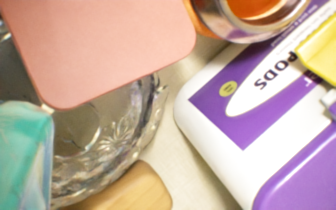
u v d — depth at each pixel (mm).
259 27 333
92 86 299
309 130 338
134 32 305
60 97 295
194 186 473
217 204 490
